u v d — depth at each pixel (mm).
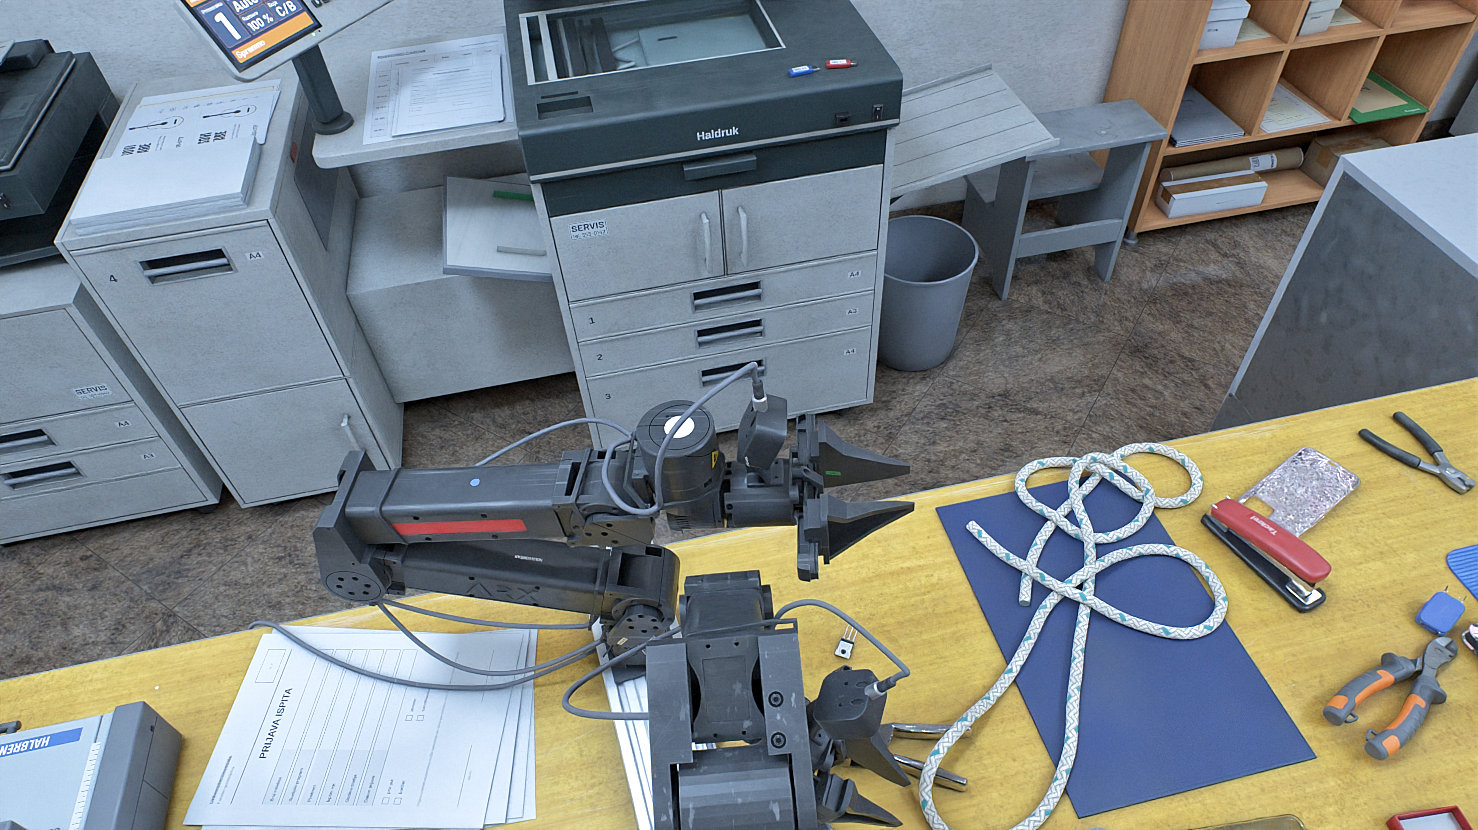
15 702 1003
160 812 895
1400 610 1004
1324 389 1833
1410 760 893
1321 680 953
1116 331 2649
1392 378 1665
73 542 2297
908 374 2568
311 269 1901
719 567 1082
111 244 1706
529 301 2242
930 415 2459
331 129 1848
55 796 845
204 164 1774
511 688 984
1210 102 2760
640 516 757
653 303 2011
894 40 2562
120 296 1781
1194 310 2695
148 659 1033
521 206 2132
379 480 809
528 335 2315
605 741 944
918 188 2013
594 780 917
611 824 887
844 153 1846
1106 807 873
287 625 1052
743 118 1721
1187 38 2409
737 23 1993
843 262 2044
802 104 1727
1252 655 976
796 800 482
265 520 2318
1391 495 1108
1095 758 906
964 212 2911
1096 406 2454
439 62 2036
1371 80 2831
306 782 924
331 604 2139
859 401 2380
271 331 1910
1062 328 2668
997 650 993
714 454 734
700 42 1939
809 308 2118
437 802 904
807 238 1976
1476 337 1486
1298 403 1912
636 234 1875
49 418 1983
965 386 2526
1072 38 2676
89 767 863
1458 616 970
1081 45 2699
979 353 2613
